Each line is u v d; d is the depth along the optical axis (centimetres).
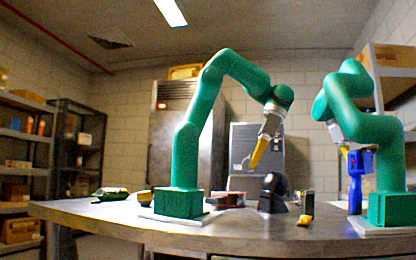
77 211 64.7
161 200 67.4
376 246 43.3
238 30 267.3
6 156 238.1
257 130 251.6
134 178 343.9
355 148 160.8
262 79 77.6
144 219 64.8
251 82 78.6
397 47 132.2
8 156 240.8
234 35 278.4
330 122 91.3
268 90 86.5
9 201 221.2
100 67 352.4
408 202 46.1
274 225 62.9
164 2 211.1
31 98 234.7
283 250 48.0
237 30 267.4
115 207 79.6
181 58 345.0
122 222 58.4
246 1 215.8
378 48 134.6
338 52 295.1
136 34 280.3
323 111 88.0
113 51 323.4
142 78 373.4
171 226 59.0
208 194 235.7
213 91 81.9
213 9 231.1
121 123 366.3
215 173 263.7
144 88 368.7
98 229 58.6
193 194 66.4
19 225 208.3
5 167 197.3
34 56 277.0
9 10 210.9
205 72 77.1
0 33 223.1
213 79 76.8
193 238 52.9
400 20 155.2
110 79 387.9
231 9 229.7
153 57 328.7
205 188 237.5
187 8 230.6
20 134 216.5
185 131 72.8
